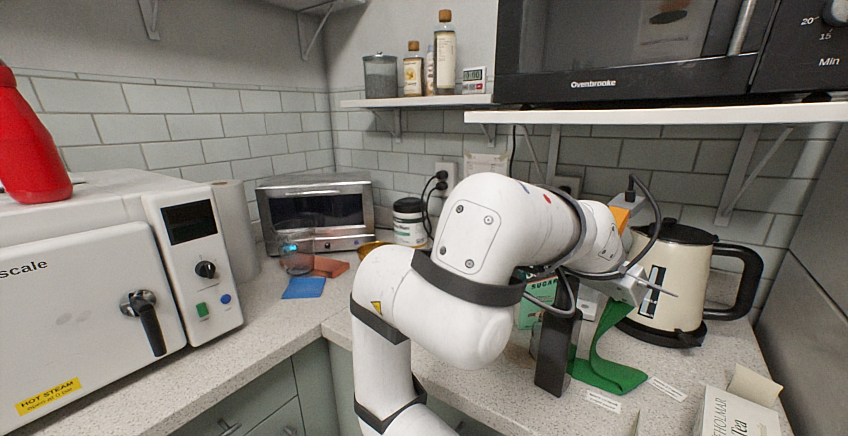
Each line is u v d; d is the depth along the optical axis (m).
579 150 0.902
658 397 0.547
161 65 0.930
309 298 0.861
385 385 0.387
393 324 0.307
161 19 0.914
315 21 1.279
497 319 0.255
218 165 1.096
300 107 1.298
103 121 0.859
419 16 1.057
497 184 0.251
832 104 0.391
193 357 0.656
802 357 0.547
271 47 1.163
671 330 0.656
